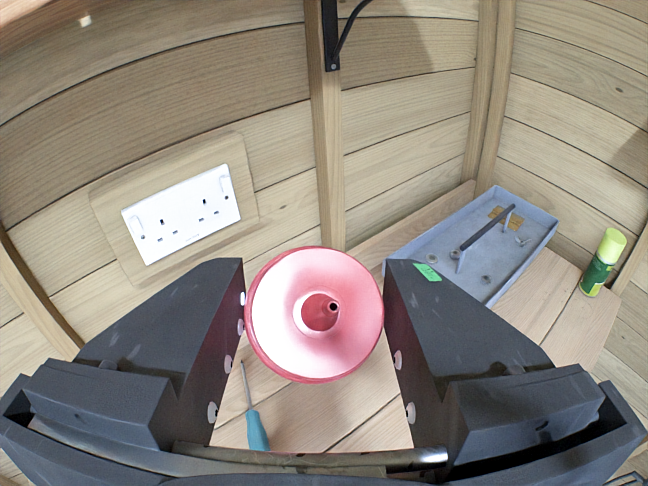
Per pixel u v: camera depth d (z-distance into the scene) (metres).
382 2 0.456
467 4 0.566
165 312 0.090
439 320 0.090
